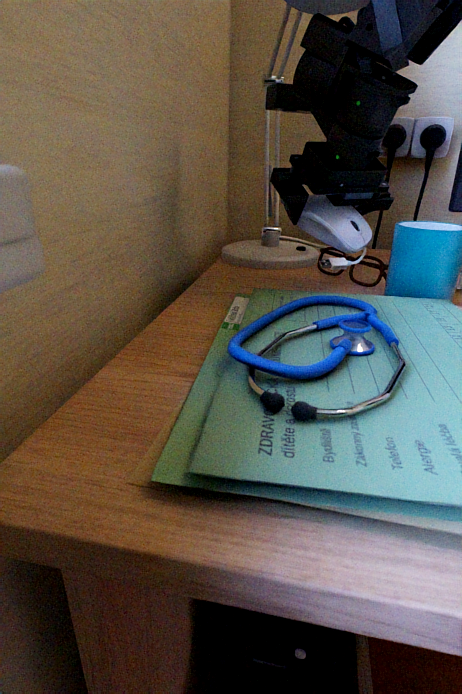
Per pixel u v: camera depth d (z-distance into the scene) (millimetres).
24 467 223
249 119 802
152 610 383
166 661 452
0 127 242
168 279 556
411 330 366
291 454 208
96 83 337
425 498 182
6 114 246
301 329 344
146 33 418
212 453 207
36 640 332
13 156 255
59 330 321
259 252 668
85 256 347
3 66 240
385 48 362
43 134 280
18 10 247
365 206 509
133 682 350
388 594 161
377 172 463
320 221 497
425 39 393
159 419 267
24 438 292
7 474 218
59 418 266
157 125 468
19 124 257
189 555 176
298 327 367
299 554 177
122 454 235
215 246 804
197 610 600
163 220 516
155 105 457
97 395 293
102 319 387
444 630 159
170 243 549
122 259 415
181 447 224
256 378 280
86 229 344
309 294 460
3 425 270
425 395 263
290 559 175
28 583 314
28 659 323
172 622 461
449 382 279
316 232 512
